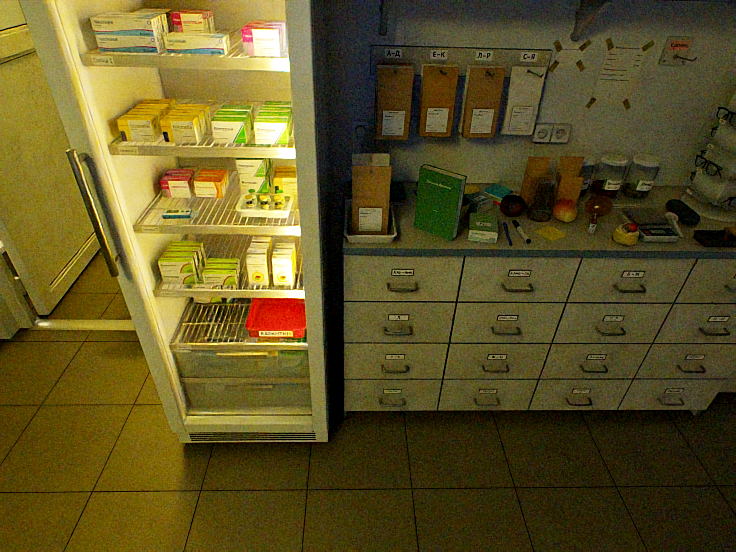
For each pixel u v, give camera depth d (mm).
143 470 1799
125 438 1912
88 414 2002
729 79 1706
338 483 1778
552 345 1778
